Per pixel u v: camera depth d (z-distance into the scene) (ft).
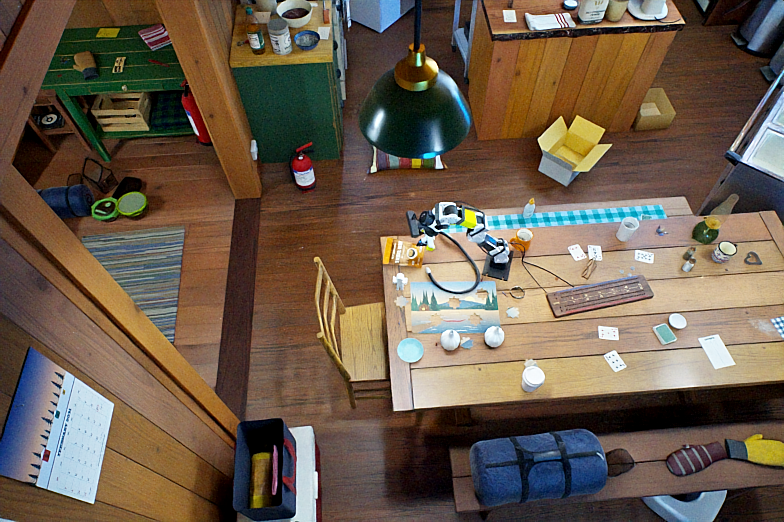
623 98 12.864
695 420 9.869
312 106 11.923
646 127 13.767
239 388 10.269
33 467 4.030
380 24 15.788
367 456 9.583
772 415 9.904
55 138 13.872
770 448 8.019
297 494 8.029
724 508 9.078
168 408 6.635
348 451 9.631
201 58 9.477
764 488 9.240
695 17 16.365
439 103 4.490
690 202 12.567
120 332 5.548
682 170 13.096
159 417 6.354
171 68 11.455
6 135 3.904
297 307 11.190
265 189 12.897
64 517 4.390
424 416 9.954
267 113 11.995
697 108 14.245
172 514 6.535
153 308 11.186
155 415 6.248
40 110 13.801
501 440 7.638
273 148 12.913
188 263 11.794
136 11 12.080
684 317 8.217
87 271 4.887
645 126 13.733
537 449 7.473
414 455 9.585
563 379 7.710
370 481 9.358
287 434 7.706
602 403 10.053
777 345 7.958
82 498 4.637
